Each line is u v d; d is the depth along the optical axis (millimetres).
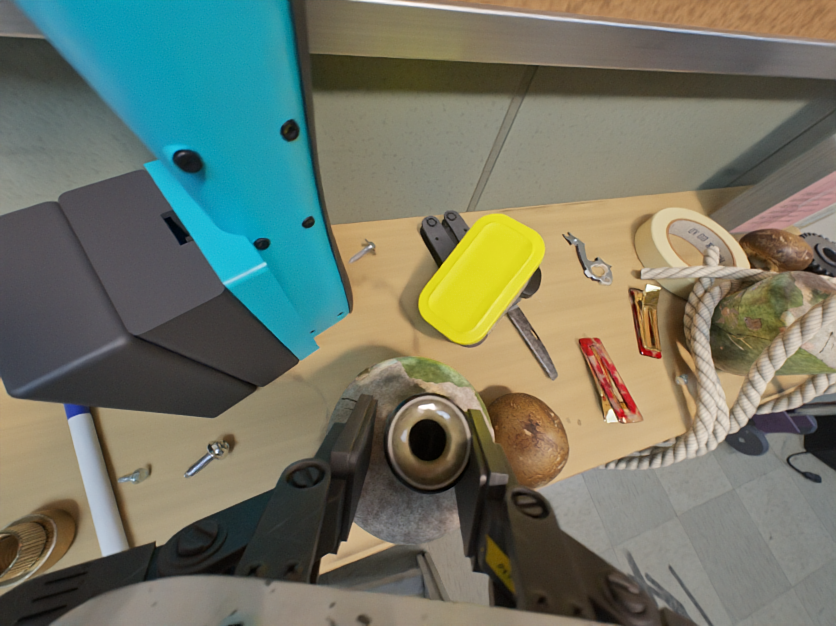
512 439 175
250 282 109
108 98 63
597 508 983
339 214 258
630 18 162
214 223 110
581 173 293
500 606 66
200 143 74
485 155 239
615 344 260
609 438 222
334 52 137
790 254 293
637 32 165
